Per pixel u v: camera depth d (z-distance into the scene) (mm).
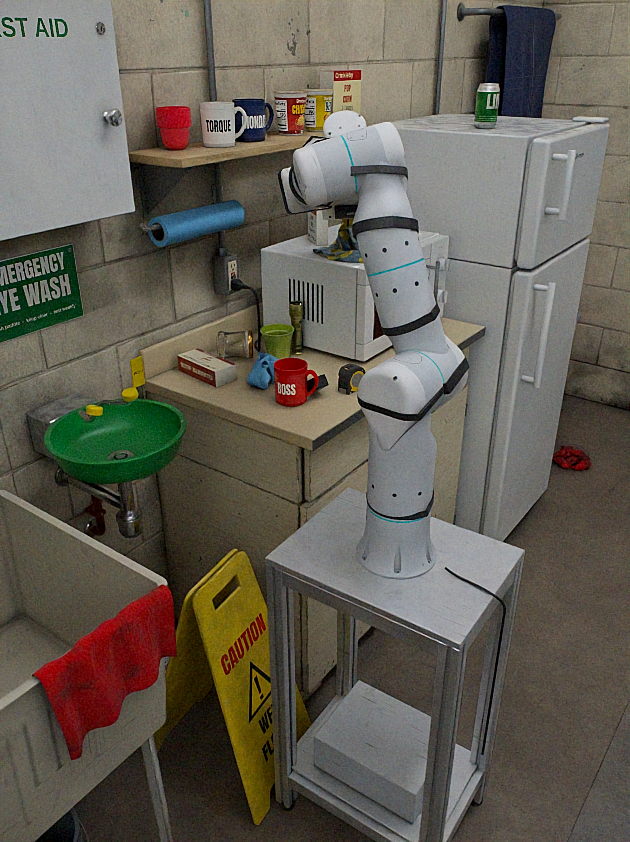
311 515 1761
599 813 1784
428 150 2183
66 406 1672
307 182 1215
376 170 1211
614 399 3753
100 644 1133
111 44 1401
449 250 2266
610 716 2041
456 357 1308
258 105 1785
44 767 1138
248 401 1785
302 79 2099
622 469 3220
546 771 1888
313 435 1629
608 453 3345
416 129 2183
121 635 1165
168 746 1960
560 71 3323
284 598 1476
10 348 1575
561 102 3369
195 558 2097
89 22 1351
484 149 2081
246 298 2164
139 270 1805
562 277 2387
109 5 1375
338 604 1379
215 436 1830
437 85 2681
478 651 2261
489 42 2950
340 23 2166
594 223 3485
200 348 2032
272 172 2104
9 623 1596
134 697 1273
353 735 1692
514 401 2340
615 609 2425
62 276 1627
